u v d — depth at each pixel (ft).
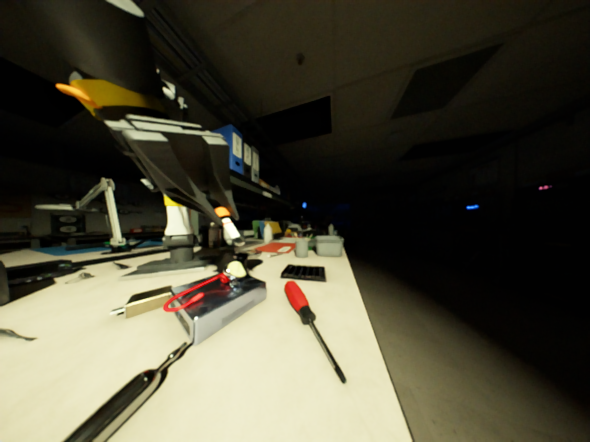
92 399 0.336
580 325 2.919
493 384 1.850
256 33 2.687
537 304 3.677
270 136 5.852
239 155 2.268
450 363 2.128
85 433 0.251
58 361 0.429
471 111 4.561
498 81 3.598
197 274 1.162
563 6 2.355
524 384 1.850
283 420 0.300
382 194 17.262
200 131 0.385
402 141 6.226
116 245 2.028
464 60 3.129
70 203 6.084
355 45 2.869
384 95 3.990
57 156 6.248
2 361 0.429
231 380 0.376
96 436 0.254
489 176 6.515
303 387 0.360
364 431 0.284
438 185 9.747
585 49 2.937
